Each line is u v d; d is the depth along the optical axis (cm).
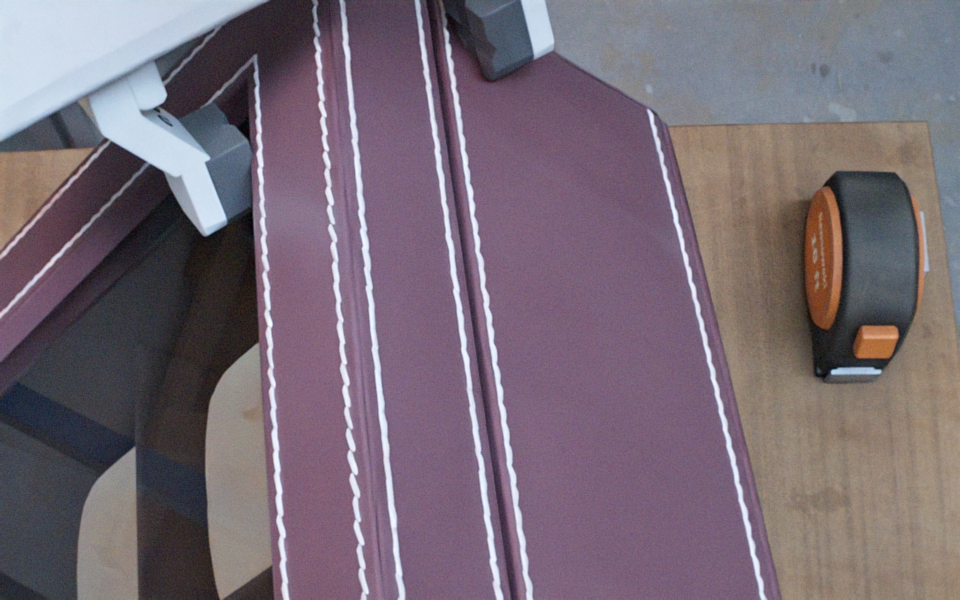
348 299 28.9
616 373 33.2
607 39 159.2
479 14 34.3
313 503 27.7
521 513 28.9
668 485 32.4
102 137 94.8
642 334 34.7
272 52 34.1
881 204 68.2
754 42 159.5
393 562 26.1
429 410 28.7
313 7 33.5
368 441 27.3
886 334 68.0
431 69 34.5
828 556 71.1
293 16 34.0
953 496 72.0
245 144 32.9
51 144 95.3
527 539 28.6
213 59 36.1
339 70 32.2
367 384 28.0
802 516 71.6
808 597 70.6
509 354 31.1
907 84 158.7
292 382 29.4
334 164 30.8
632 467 31.9
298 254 30.6
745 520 33.7
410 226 31.1
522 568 28.2
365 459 27.0
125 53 29.5
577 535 29.7
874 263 67.4
